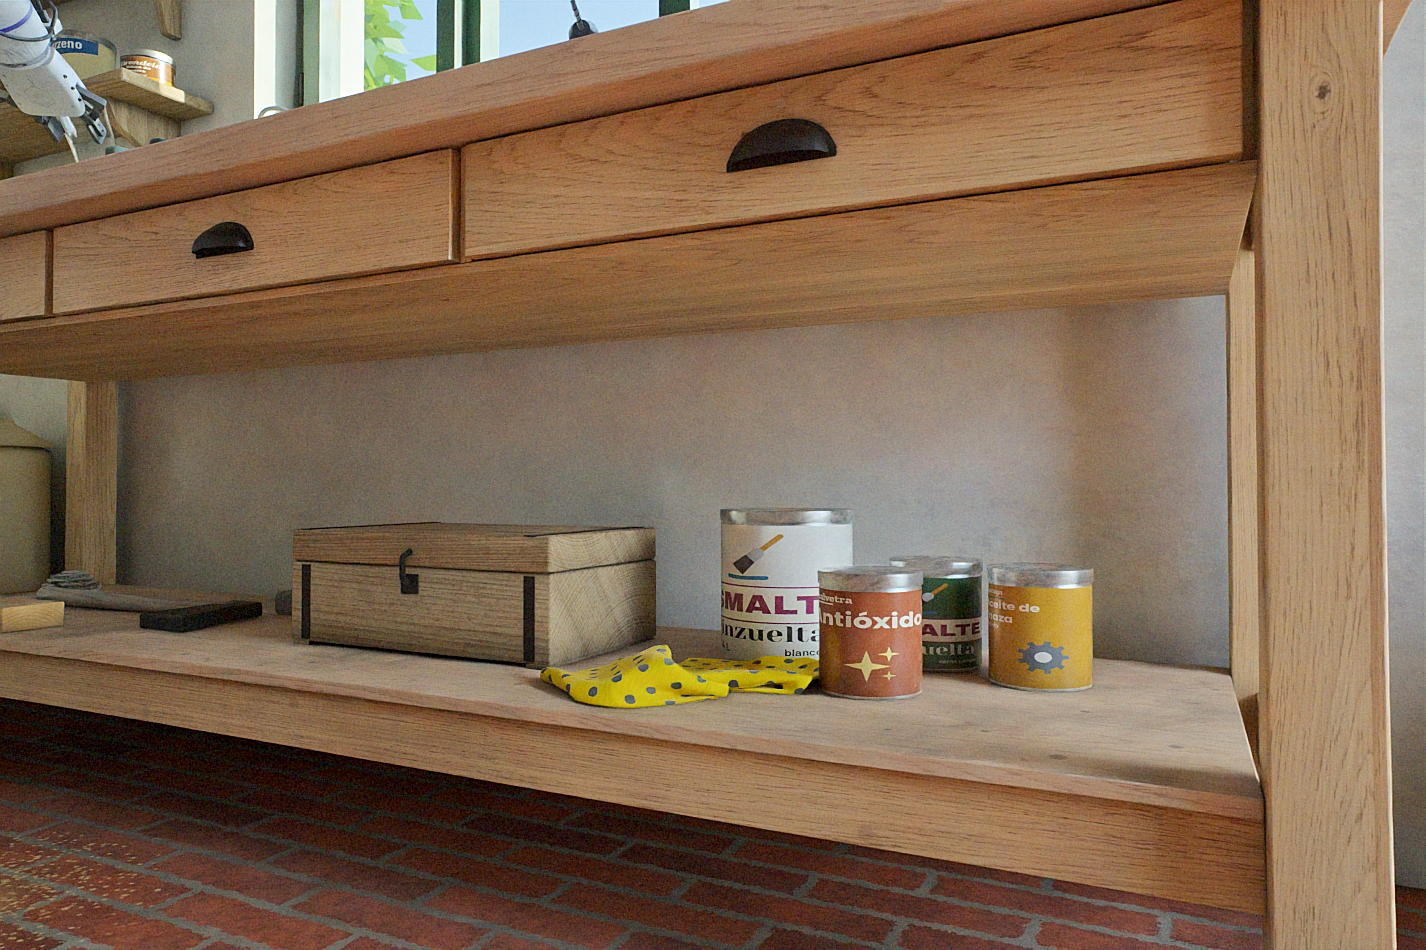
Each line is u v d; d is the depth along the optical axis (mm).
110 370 1877
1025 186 763
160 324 1335
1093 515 1274
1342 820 643
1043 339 1305
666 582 1559
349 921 1022
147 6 2179
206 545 2063
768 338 1486
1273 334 665
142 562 2159
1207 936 990
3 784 1494
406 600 1240
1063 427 1292
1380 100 640
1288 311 661
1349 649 643
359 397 1868
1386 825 633
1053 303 1187
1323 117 654
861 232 851
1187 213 789
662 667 970
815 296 1145
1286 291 662
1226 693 1014
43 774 1543
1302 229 658
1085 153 731
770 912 1044
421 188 1028
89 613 1642
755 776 858
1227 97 689
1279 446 662
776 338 1480
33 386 2357
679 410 1553
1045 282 1063
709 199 873
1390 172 1135
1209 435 1214
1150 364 1246
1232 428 1109
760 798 855
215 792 1448
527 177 965
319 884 1116
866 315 1275
